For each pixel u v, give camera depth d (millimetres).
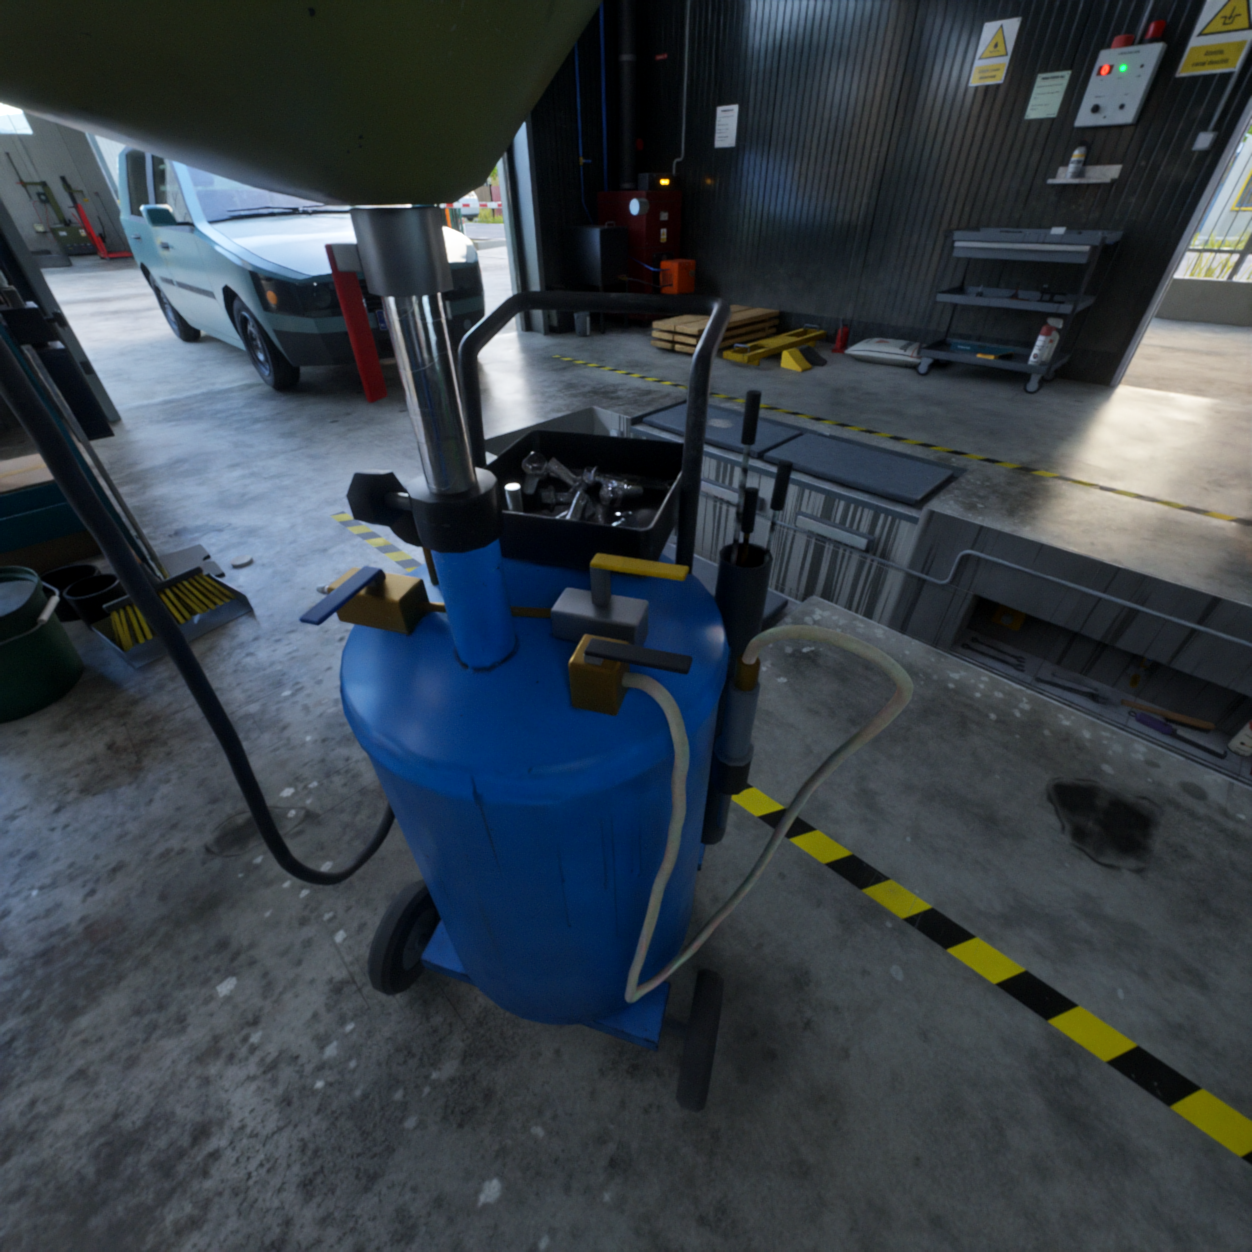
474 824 487
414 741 460
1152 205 3243
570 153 5013
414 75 220
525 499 713
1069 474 2586
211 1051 877
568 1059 863
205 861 1129
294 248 3404
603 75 4736
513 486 609
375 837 1035
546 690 468
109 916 1045
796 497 2758
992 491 2453
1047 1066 847
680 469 733
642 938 615
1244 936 990
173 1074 854
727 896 1059
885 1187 747
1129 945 981
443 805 481
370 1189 752
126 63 195
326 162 243
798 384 3845
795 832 1162
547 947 626
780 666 1569
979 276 3944
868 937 998
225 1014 916
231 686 1535
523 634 507
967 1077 838
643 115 5151
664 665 407
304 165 244
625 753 460
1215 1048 862
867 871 1094
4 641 1333
